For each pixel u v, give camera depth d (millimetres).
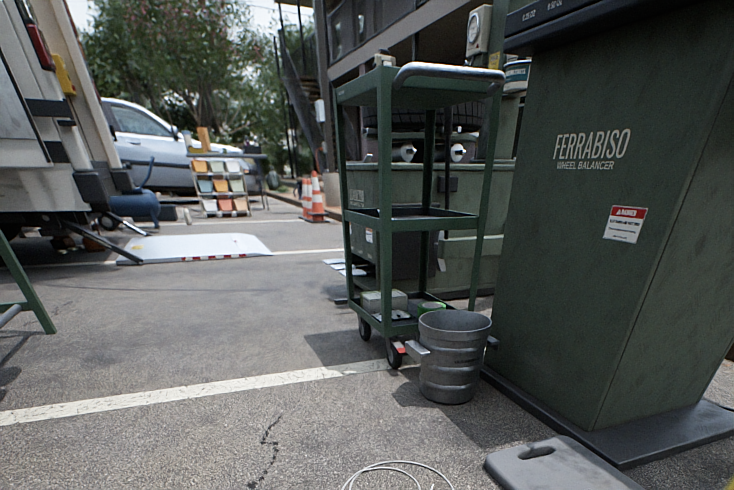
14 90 2021
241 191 5558
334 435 1091
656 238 758
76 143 2311
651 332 900
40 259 3107
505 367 1288
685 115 666
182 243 3575
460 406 1227
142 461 991
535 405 1162
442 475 942
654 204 746
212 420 1152
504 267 1173
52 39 3091
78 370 1428
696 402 1171
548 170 945
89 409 1201
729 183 733
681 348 981
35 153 2175
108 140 3492
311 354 1561
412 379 1381
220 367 1456
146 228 4683
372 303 1518
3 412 1184
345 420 1155
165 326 1825
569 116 860
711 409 1147
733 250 844
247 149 6106
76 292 2306
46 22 3033
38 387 1318
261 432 1101
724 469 976
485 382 1365
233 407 1215
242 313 1992
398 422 1148
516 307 1168
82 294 2270
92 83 3275
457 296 2205
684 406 1157
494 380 1314
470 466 980
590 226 880
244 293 2307
